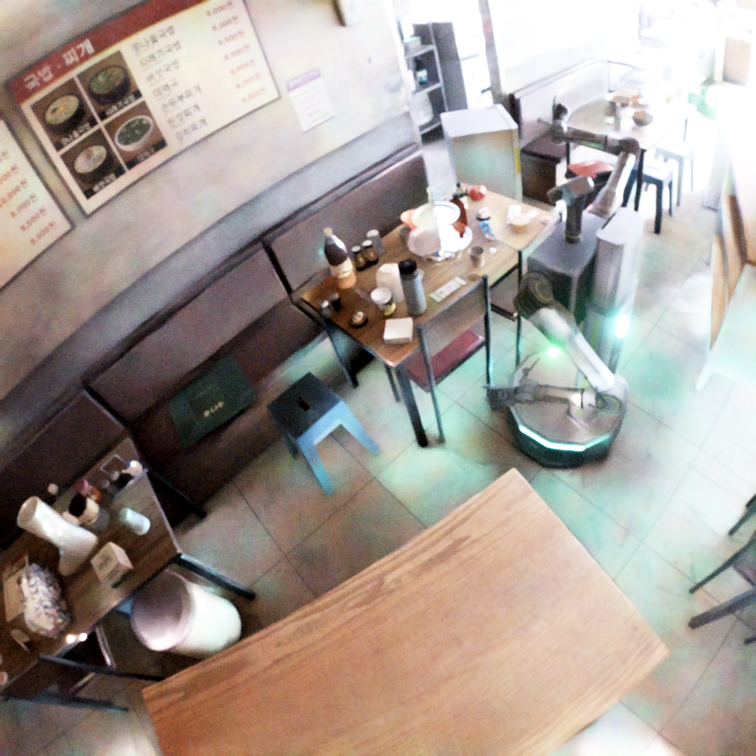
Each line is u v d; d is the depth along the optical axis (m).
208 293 2.143
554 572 0.965
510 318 2.102
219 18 1.482
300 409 2.030
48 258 1.590
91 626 1.320
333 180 2.370
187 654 1.645
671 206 2.849
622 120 2.627
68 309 1.765
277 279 2.377
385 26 1.996
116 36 1.265
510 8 2.388
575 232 1.333
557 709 0.769
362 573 1.086
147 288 1.994
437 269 2.010
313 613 1.046
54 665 1.185
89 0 1.111
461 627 0.945
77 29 1.156
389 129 2.408
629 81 3.308
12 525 1.906
